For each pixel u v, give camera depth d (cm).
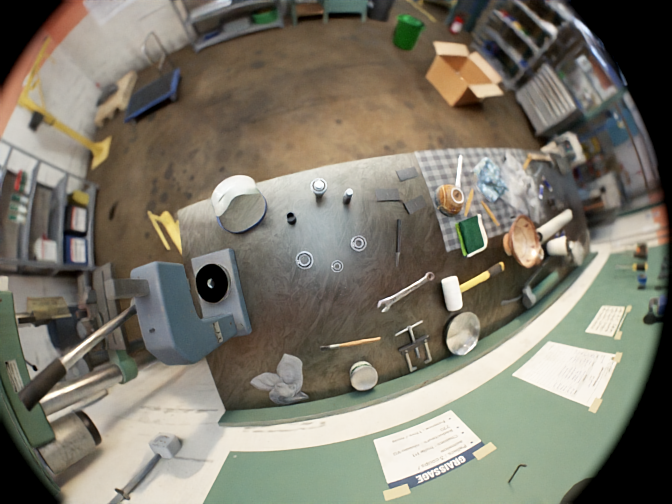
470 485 14.6
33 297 75.2
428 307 64.0
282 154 161.0
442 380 53.6
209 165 160.9
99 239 156.4
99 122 162.3
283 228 66.4
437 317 63.6
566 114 92.3
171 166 161.5
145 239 155.8
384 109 165.2
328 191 67.3
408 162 68.3
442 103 167.2
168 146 163.7
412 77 170.2
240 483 27.2
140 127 167.5
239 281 63.9
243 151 161.6
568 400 14.9
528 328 53.7
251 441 45.7
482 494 11.3
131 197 159.6
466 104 168.0
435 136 163.0
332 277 65.0
